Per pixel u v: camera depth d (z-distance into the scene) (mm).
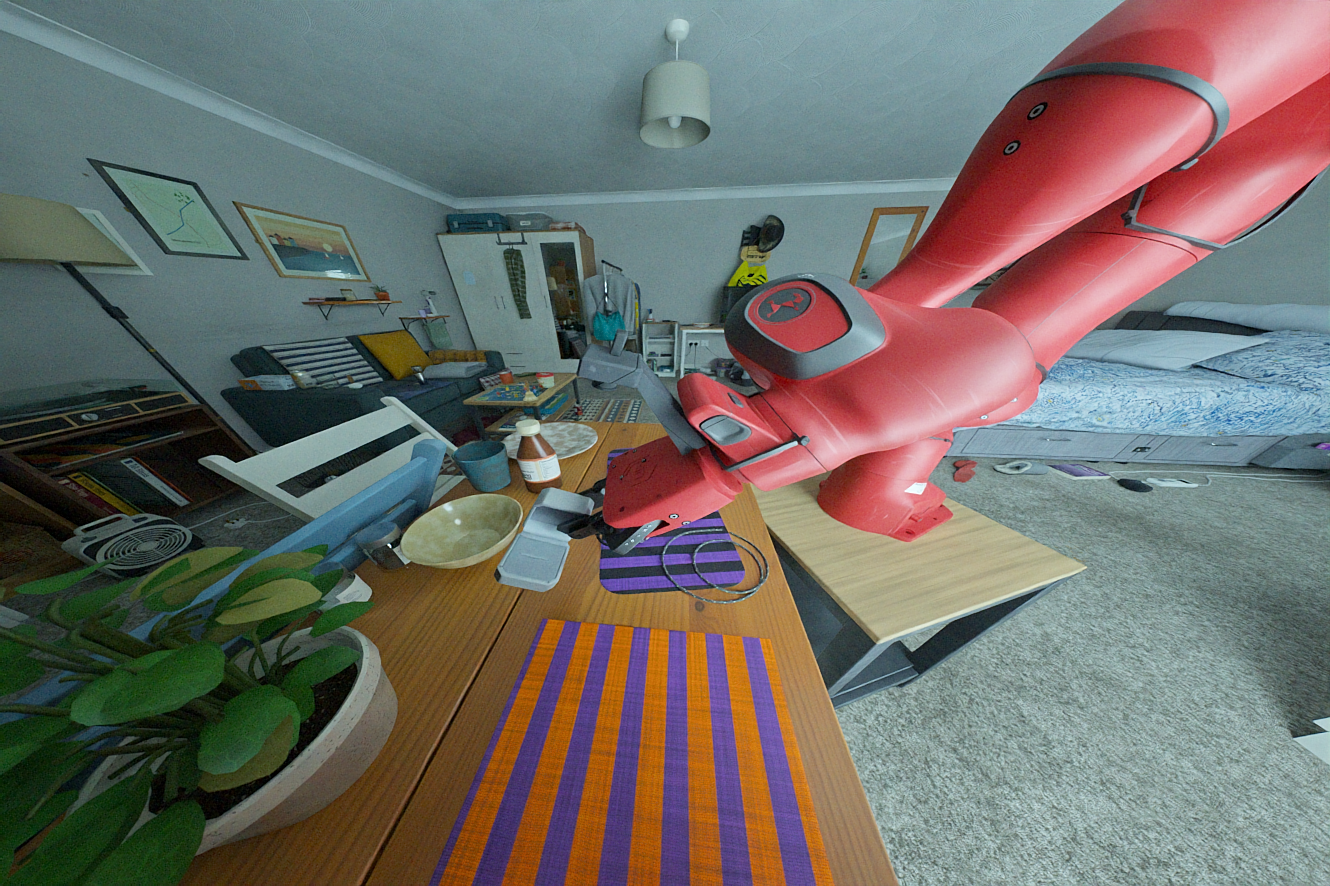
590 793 207
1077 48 164
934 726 692
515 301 3182
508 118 1769
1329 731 679
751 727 238
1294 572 1064
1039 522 1307
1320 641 853
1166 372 1707
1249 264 1914
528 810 200
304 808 186
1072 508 1391
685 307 3651
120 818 118
